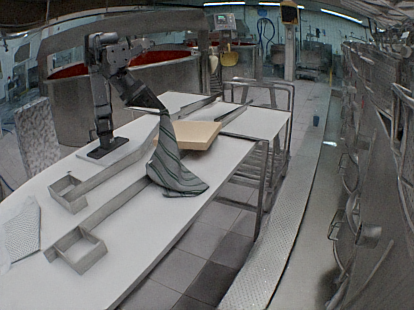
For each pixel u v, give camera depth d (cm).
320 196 200.7
